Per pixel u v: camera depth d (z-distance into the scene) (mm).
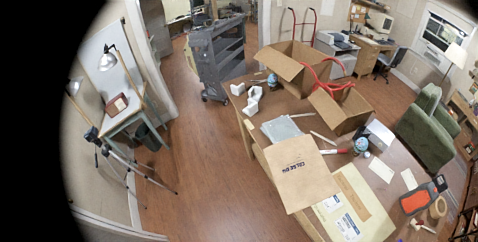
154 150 1517
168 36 2896
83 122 585
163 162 1484
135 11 645
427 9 1430
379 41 2164
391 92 2538
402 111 2239
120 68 906
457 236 852
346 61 2258
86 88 626
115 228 454
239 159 1594
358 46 2235
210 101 2087
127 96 1101
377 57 2420
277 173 597
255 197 1378
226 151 1638
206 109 1991
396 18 2185
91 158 635
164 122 1817
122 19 588
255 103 752
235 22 1499
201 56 1455
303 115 792
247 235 1168
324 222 507
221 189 1393
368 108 704
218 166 1529
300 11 1728
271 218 1275
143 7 1784
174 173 1428
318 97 733
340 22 2173
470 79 1388
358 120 691
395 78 2931
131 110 981
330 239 471
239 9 4757
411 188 581
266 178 1494
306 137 681
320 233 485
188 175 1436
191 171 1466
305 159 618
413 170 638
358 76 2560
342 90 827
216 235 1133
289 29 1900
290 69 723
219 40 1806
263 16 1553
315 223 506
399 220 497
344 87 738
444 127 1526
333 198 560
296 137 671
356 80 2617
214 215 1239
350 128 720
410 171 634
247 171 1523
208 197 1332
